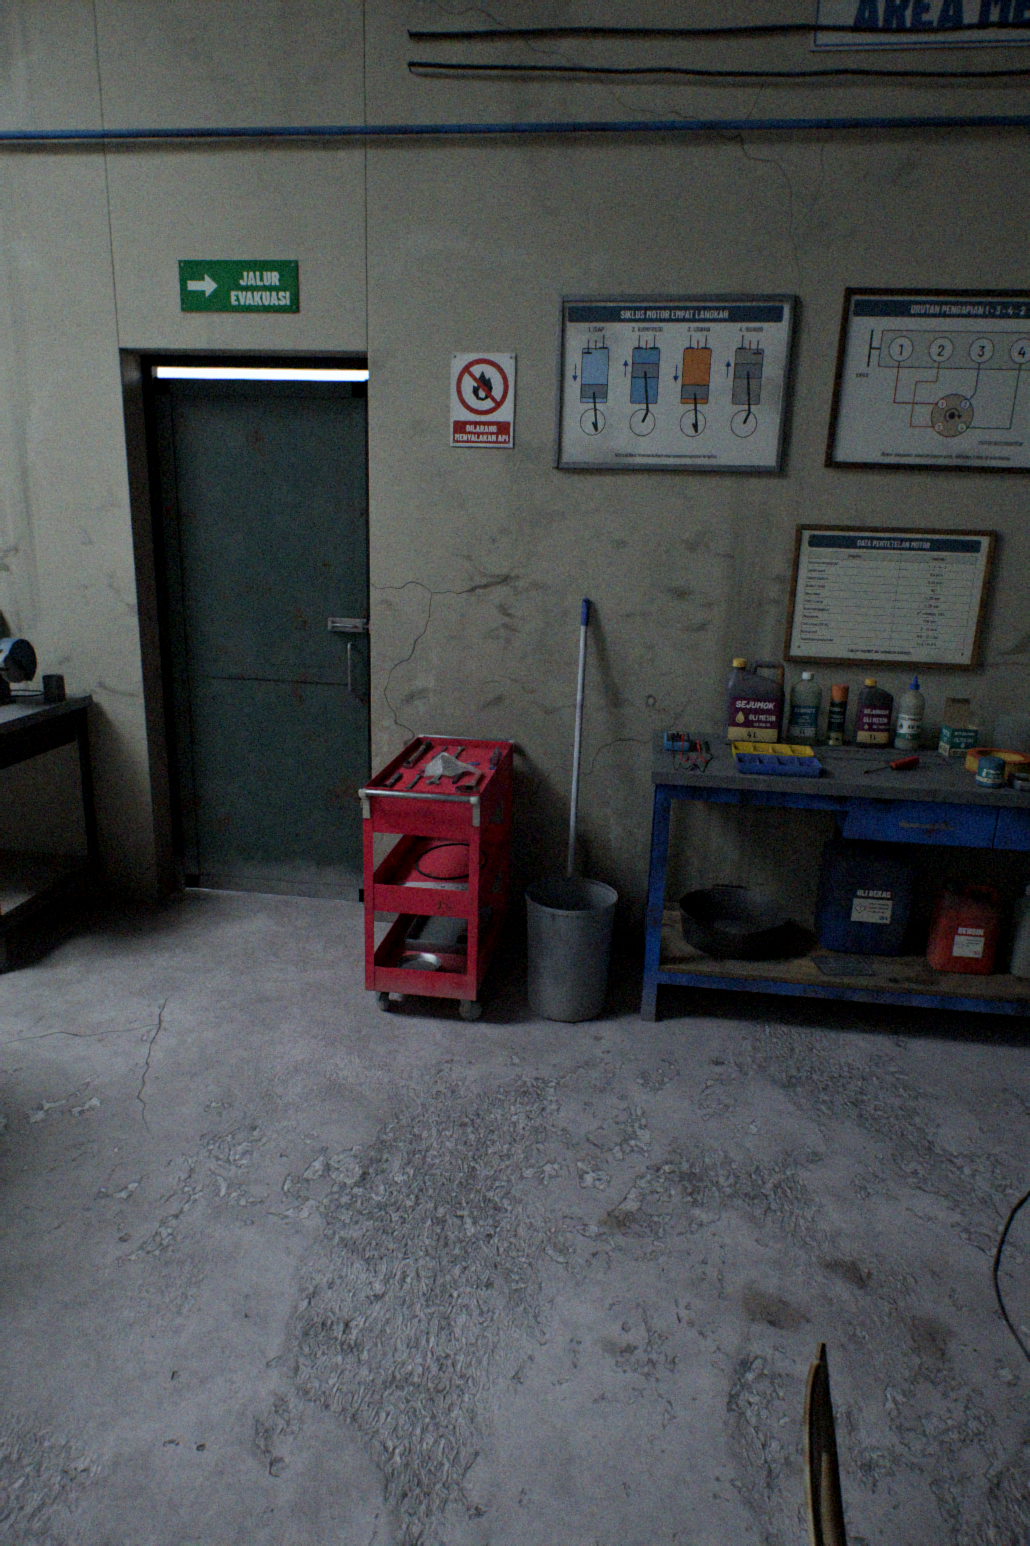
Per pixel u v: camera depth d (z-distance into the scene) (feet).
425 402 11.100
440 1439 5.767
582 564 11.336
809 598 11.047
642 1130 8.711
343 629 12.428
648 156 10.169
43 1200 7.610
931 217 9.974
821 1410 3.183
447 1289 6.873
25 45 10.687
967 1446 5.830
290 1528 5.240
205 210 10.881
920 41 9.577
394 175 10.535
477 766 11.042
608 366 10.720
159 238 11.022
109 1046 9.766
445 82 10.240
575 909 11.059
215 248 10.971
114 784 12.873
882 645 11.074
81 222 11.090
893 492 10.693
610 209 10.343
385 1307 6.702
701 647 11.401
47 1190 7.721
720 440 10.764
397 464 11.320
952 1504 5.482
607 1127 8.738
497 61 10.127
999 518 10.620
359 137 10.484
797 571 10.990
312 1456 5.639
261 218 10.825
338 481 11.989
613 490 11.077
